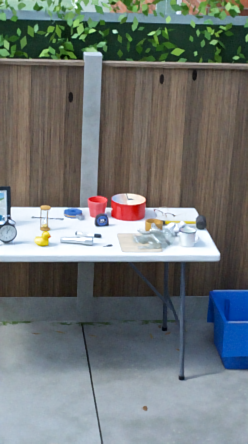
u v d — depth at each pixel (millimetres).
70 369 5217
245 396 5026
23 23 6712
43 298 5706
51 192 5490
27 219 5222
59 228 5114
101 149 5433
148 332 5670
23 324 5700
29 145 5379
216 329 5464
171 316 5835
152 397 4977
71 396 4953
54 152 5409
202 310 5842
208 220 5650
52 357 5335
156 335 5638
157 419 4781
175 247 4927
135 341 5556
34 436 4594
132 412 4832
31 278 5663
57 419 4742
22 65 5221
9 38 6554
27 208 5388
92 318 5785
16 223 5157
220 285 5803
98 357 5357
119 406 4881
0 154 5382
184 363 5333
